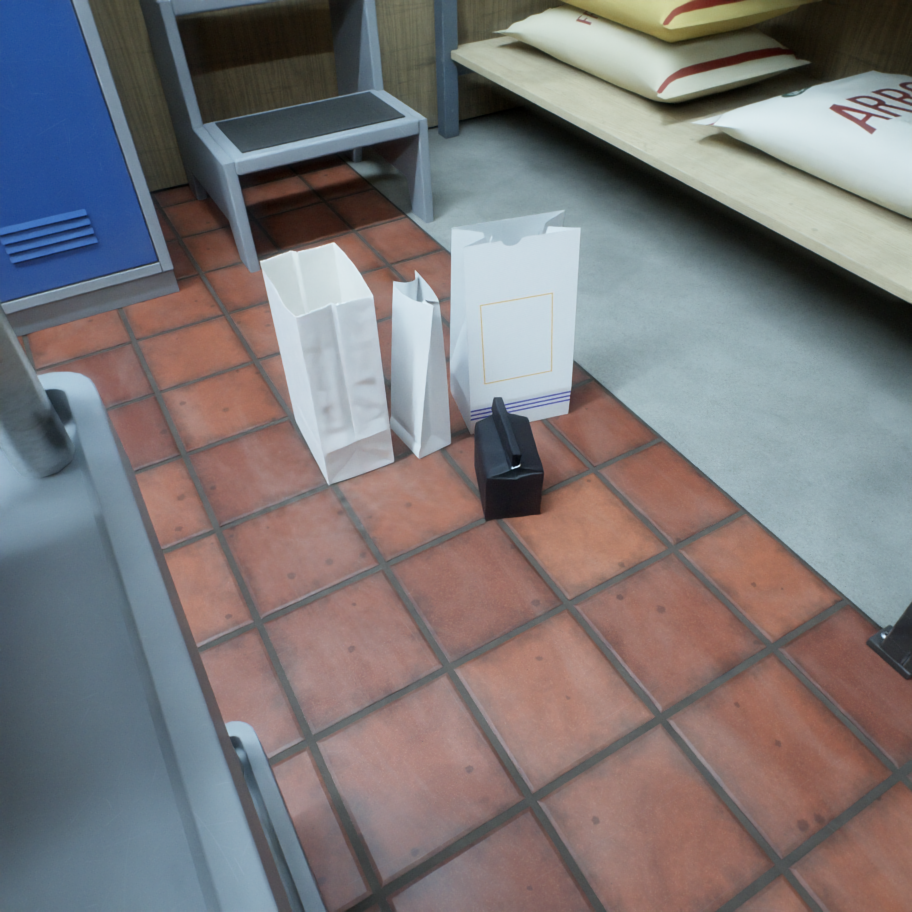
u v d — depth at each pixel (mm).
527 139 1834
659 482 985
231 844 184
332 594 863
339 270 950
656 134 1332
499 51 1700
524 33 1624
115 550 252
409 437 1028
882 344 1199
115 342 1235
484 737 737
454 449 1037
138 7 1423
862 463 1005
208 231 1516
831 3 1477
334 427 930
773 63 1421
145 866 201
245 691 777
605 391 1125
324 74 1676
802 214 1103
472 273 902
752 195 1151
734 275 1359
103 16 1404
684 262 1395
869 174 1078
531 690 773
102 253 1228
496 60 1653
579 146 1798
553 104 1452
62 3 1002
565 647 809
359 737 739
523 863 654
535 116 1944
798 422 1067
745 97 1461
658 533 925
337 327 847
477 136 1852
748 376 1145
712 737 734
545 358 1010
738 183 1182
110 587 268
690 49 1358
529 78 1562
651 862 653
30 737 228
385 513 953
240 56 1566
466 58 1666
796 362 1168
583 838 668
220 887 177
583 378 1148
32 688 239
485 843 666
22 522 291
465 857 658
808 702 759
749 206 1127
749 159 1248
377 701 768
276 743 736
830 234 1058
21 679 242
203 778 196
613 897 634
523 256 908
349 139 1334
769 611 838
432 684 779
